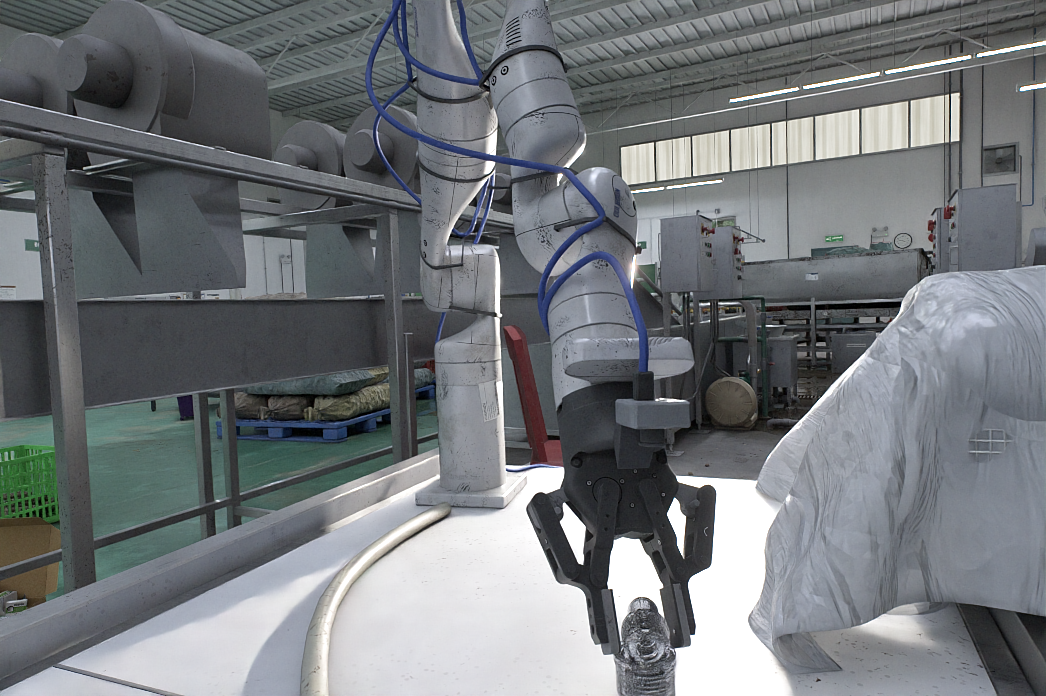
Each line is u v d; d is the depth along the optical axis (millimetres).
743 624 539
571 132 575
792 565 505
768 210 15771
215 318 1660
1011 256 3448
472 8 11433
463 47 706
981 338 472
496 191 3366
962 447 477
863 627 528
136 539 3124
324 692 439
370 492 918
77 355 1306
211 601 625
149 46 1624
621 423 426
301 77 11584
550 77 581
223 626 573
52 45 1810
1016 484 462
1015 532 457
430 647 521
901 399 480
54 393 1293
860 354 8637
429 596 614
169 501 3763
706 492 478
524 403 2394
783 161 15545
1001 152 13790
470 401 897
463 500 888
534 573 657
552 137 571
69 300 1295
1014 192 3427
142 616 602
